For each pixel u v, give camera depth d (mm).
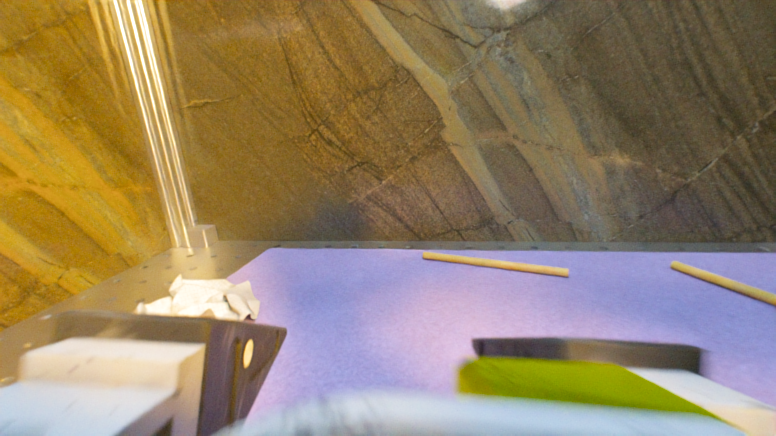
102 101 575
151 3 613
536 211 575
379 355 341
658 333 340
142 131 643
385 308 421
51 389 50
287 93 607
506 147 557
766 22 449
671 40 475
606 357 62
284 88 606
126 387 52
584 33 493
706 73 477
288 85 603
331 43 568
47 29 501
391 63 558
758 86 469
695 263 468
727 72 472
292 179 651
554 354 65
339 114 598
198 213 717
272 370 332
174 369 53
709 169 507
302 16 566
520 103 535
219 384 67
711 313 363
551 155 546
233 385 76
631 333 343
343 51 568
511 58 520
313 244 661
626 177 533
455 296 435
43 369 52
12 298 458
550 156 547
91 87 559
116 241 594
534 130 541
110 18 590
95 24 566
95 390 51
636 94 500
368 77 571
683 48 474
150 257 657
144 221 646
